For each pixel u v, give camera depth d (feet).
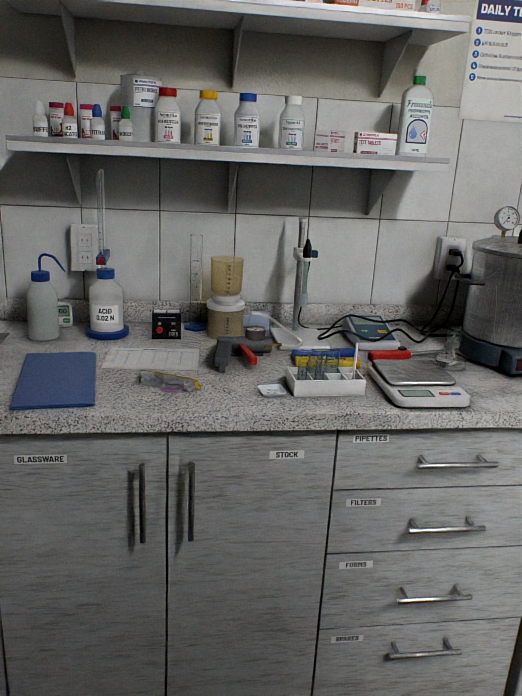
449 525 4.423
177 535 4.143
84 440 3.834
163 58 4.979
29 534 3.991
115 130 4.888
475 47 5.266
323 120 5.298
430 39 4.915
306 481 4.145
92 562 4.121
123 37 4.893
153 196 5.309
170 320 5.116
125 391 4.074
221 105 5.151
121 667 4.431
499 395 4.357
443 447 4.206
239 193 5.399
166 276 5.544
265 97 5.176
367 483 4.216
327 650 4.640
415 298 5.936
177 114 4.636
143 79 4.628
